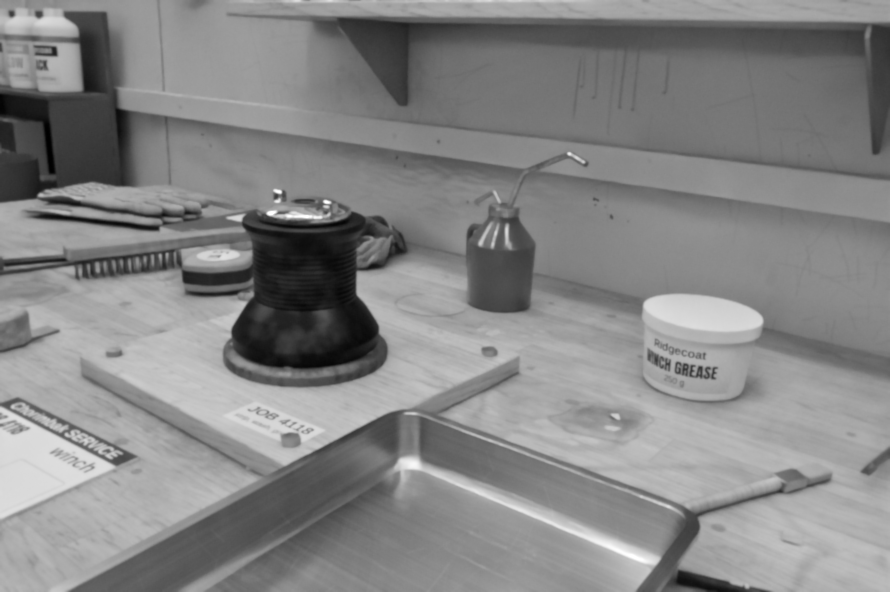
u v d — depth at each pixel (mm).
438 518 465
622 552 440
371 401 577
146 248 919
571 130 941
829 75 754
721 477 527
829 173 751
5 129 1644
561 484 464
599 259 954
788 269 816
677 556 384
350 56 1144
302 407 562
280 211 594
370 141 1123
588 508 455
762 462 549
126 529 445
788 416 623
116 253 901
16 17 1512
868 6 592
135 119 1542
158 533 385
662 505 429
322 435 523
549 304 876
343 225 604
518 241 826
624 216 921
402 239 1076
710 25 750
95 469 501
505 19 813
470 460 501
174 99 1406
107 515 457
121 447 533
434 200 1100
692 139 851
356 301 640
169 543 384
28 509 459
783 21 632
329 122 1167
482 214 1052
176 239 938
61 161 1463
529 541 447
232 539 416
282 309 606
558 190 970
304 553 428
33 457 512
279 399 573
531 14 773
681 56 840
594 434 580
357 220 623
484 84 1007
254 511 426
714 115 831
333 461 474
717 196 824
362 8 911
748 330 623
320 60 1185
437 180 1089
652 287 917
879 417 628
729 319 644
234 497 418
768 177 787
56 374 643
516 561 429
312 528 450
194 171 1453
